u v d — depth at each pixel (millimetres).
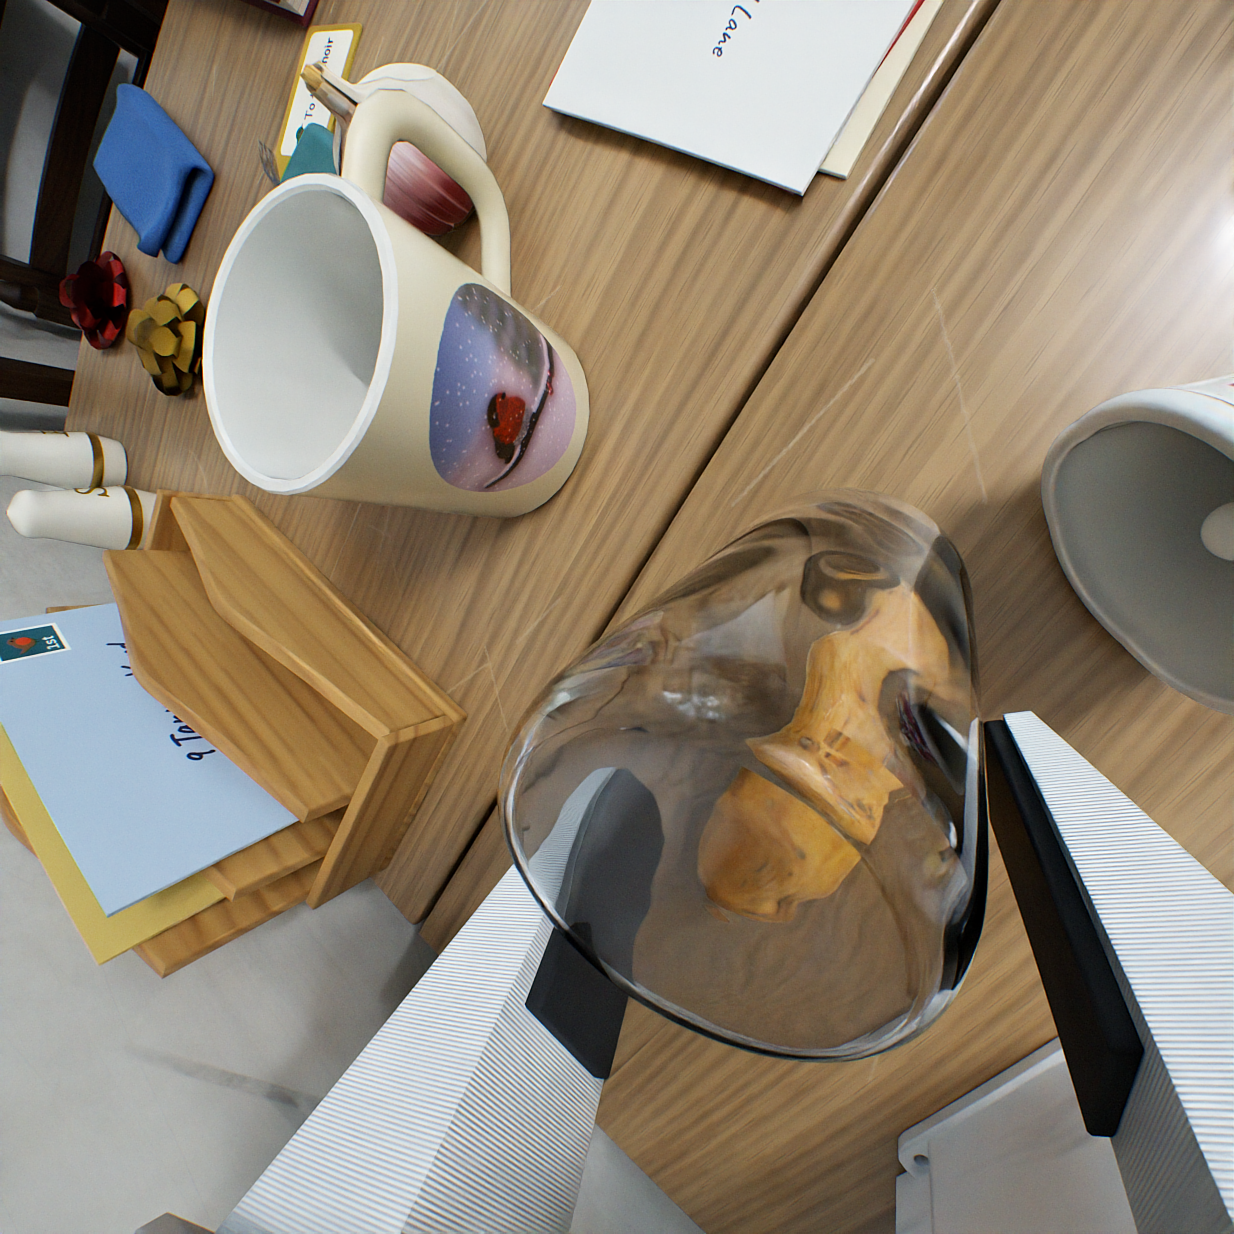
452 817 254
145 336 292
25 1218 146
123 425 356
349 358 185
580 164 193
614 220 190
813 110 153
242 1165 187
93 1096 179
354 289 168
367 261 159
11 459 303
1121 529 134
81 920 178
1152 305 130
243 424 154
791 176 158
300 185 124
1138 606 133
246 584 235
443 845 259
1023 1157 138
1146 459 123
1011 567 151
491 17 202
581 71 182
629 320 191
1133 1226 104
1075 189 134
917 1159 175
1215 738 134
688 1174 221
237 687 227
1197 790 137
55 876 184
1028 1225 123
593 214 193
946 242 148
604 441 201
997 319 145
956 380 152
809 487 172
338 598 263
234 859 199
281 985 247
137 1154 173
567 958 52
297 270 152
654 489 194
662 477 193
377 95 129
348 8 234
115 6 537
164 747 214
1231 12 114
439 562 241
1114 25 124
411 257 120
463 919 259
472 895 254
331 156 212
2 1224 143
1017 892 53
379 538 255
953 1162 156
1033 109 135
